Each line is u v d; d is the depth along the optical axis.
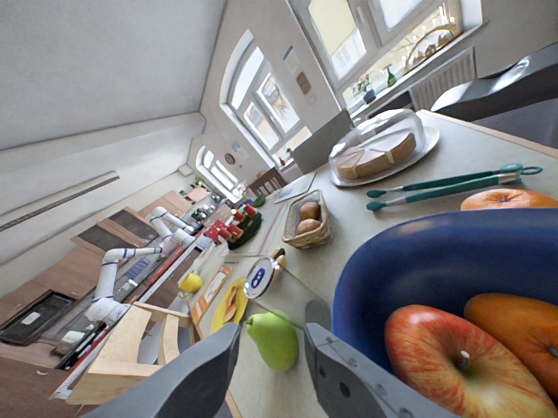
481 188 0.181
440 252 0.133
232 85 2.062
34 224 1.647
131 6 0.904
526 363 0.072
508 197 0.130
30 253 1.878
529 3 0.768
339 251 0.269
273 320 0.193
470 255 0.120
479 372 0.071
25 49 0.725
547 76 0.398
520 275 0.100
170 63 1.411
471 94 0.569
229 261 0.640
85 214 2.258
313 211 0.380
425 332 0.085
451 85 1.071
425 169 0.267
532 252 0.093
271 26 1.324
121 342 0.294
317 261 0.288
